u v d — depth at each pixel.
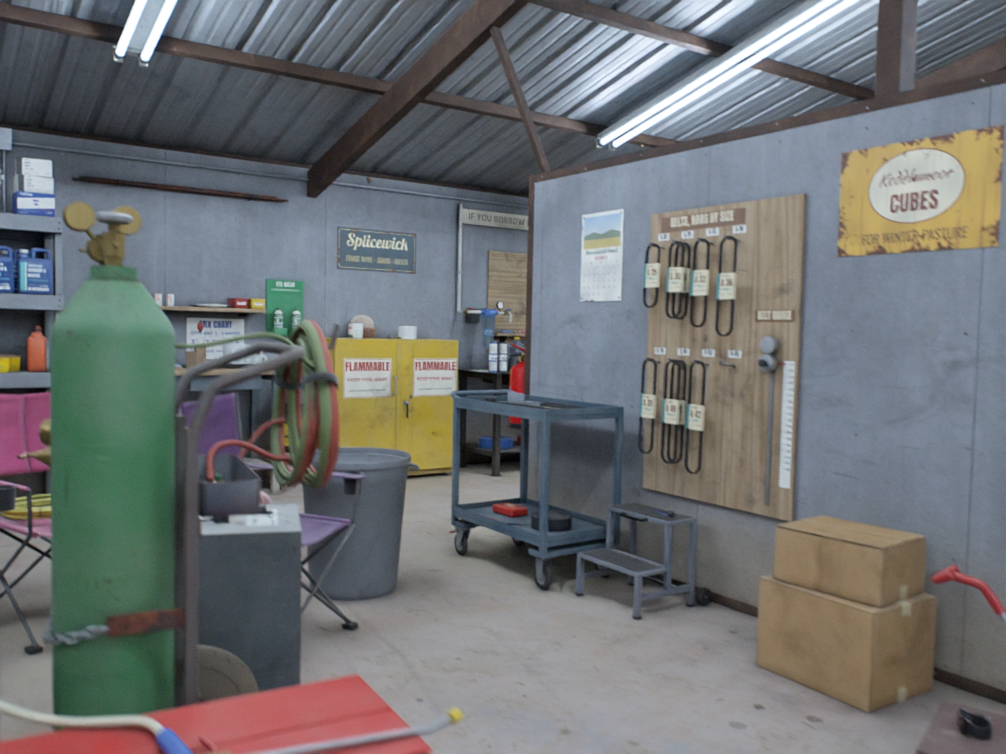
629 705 2.796
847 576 2.890
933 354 3.050
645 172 4.214
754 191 3.679
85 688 1.664
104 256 1.723
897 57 3.152
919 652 2.910
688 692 2.908
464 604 3.789
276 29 4.927
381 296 7.149
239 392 6.516
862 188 3.265
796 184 3.507
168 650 1.767
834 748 2.534
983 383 2.911
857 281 3.289
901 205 3.139
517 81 4.759
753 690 2.936
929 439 3.066
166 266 6.164
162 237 6.137
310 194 6.690
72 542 1.654
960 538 2.981
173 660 1.800
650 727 2.643
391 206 7.155
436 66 5.096
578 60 5.689
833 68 6.232
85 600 1.655
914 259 3.103
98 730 1.421
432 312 7.436
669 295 4.067
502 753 2.460
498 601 3.841
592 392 4.557
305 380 1.942
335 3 4.773
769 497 3.612
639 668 3.107
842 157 3.332
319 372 1.941
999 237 2.863
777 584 3.073
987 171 2.889
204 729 1.432
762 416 3.636
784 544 3.074
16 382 5.141
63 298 5.798
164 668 1.754
